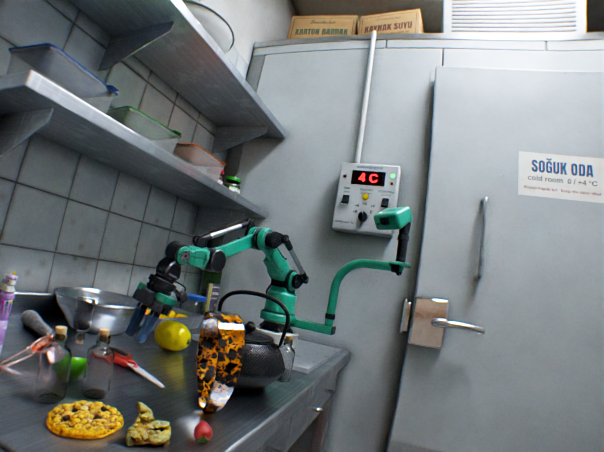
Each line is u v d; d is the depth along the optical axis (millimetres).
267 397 590
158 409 445
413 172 1254
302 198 1377
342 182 1262
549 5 1256
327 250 1300
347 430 1135
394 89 1346
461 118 1157
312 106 1451
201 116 1338
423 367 1035
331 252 1294
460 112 1162
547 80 1078
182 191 1142
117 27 825
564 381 888
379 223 939
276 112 1504
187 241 1356
